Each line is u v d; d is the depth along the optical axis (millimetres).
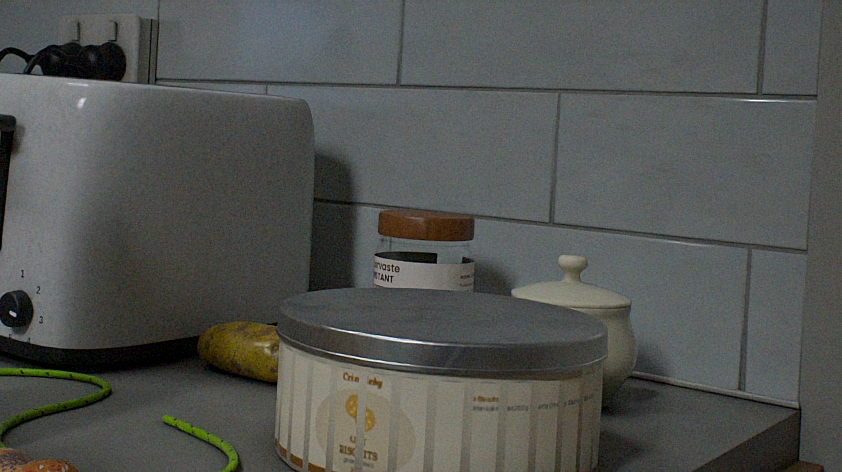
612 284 838
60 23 1178
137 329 754
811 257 753
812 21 756
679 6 810
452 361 509
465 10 919
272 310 865
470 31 915
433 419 511
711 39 796
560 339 532
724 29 791
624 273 832
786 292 763
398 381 514
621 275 833
